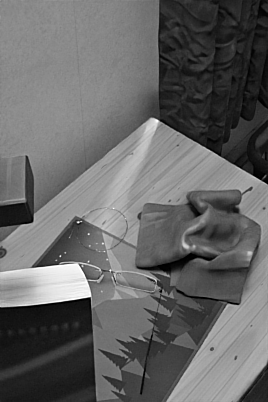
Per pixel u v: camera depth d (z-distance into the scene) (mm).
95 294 845
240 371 780
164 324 818
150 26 1004
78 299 506
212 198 882
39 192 1000
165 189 958
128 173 977
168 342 803
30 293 510
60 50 863
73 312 512
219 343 804
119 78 1012
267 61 1135
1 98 821
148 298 842
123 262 876
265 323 821
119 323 819
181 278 843
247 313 830
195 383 771
